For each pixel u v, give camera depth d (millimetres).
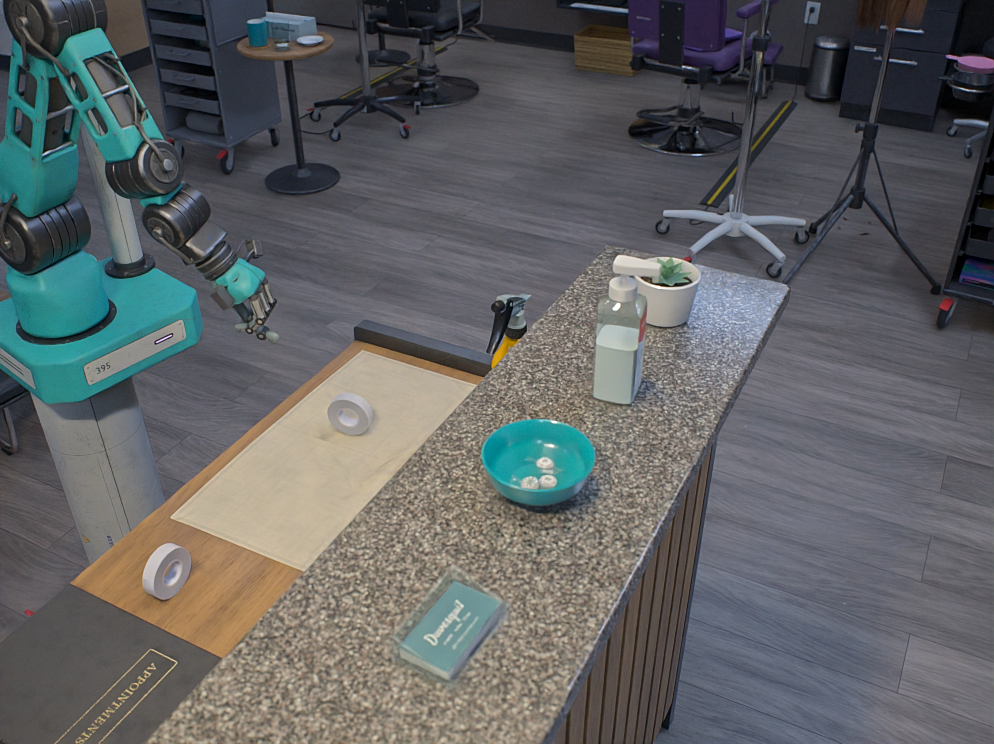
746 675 2092
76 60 1232
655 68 4464
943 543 2416
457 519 995
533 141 4713
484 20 6128
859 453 2715
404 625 879
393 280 3569
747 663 2118
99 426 1669
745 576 2333
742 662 2121
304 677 832
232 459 1531
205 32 4070
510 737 781
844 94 4848
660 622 1555
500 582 922
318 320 3338
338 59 5879
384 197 4182
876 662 2115
